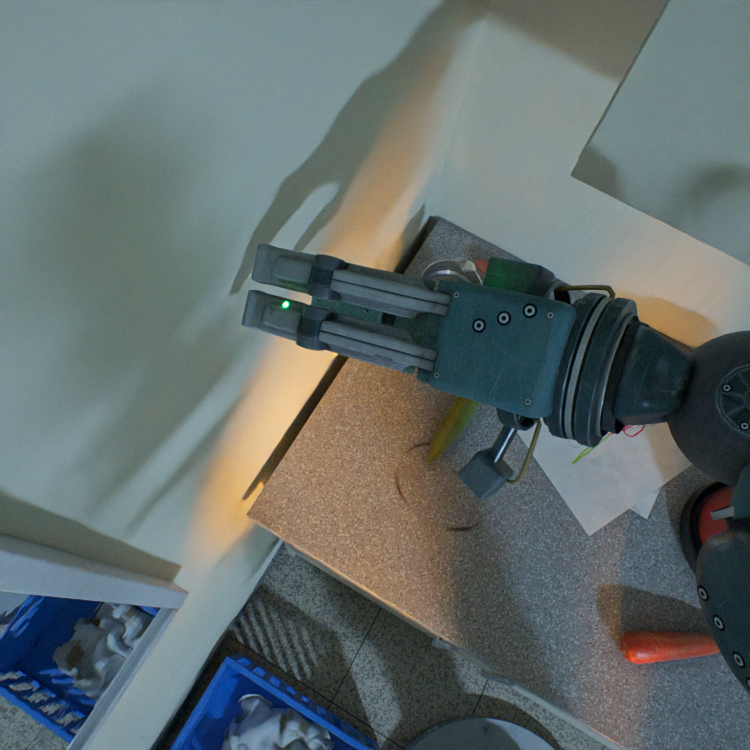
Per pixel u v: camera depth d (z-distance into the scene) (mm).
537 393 337
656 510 937
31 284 275
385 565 871
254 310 451
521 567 887
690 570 907
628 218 897
